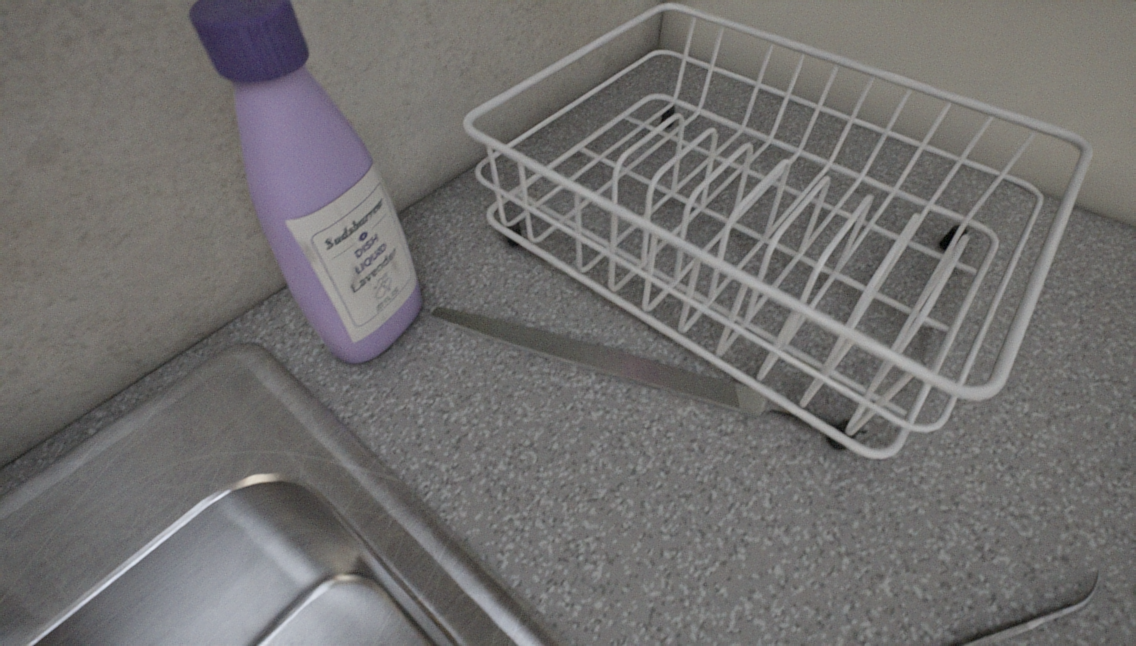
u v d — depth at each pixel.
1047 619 0.281
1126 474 0.335
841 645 0.277
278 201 0.269
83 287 0.319
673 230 0.471
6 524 0.310
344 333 0.347
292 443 0.342
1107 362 0.387
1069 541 0.310
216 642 0.386
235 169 0.352
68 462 0.332
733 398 0.362
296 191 0.268
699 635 0.280
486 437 0.348
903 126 0.555
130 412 0.353
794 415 0.355
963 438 0.350
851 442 0.321
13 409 0.323
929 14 0.485
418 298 0.399
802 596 0.291
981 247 0.460
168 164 0.320
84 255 0.310
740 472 0.335
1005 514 0.319
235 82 0.238
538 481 0.330
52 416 0.343
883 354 0.258
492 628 0.279
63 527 0.309
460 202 0.493
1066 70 0.449
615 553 0.304
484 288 0.428
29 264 0.292
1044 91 0.466
